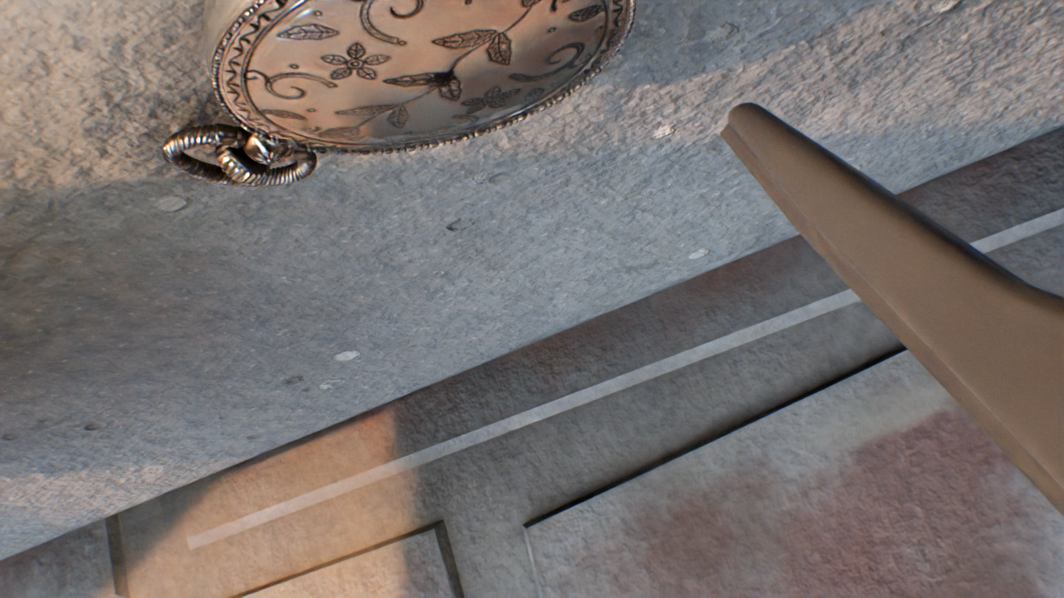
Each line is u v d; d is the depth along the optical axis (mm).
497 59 156
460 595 306
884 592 269
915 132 237
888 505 273
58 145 174
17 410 245
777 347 293
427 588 308
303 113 160
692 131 215
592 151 213
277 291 229
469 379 315
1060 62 227
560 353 308
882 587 269
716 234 255
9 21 149
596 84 195
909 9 198
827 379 287
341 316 245
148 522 344
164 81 167
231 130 172
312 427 294
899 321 86
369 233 218
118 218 194
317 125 164
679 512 289
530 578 302
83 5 150
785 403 289
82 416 255
